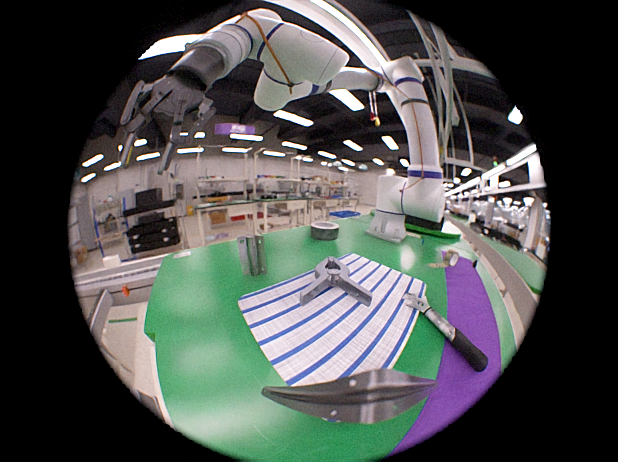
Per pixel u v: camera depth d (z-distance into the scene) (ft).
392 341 0.457
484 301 0.385
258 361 0.384
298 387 0.211
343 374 0.339
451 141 8.099
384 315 0.637
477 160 6.886
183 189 14.361
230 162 20.155
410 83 0.716
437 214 1.207
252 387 0.257
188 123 12.345
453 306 0.525
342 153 23.788
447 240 1.927
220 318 0.566
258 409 0.165
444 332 0.359
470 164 3.853
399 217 1.812
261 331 0.543
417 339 0.422
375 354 0.410
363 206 32.579
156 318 0.358
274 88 0.606
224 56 0.170
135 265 0.724
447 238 2.053
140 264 0.786
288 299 0.794
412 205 1.493
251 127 9.136
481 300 0.416
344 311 0.703
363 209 26.664
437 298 0.663
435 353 0.292
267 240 1.750
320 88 0.831
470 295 0.532
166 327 0.350
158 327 0.316
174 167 13.556
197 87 0.223
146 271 0.795
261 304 0.727
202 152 16.172
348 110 12.827
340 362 0.398
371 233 2.079
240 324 0.564
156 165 11.020
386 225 1.884
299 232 2.128
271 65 0.397
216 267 1.041
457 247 1.557
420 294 0.747
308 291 0.719
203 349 0.351
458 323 0.379
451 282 0.778
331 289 0.902
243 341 0.469
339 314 0.683
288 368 0.370
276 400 0.186
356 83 0.921
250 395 0.218
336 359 0.415
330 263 1.108
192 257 1.124
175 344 0.294
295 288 0.902
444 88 0.627
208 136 15.823
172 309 0.484
